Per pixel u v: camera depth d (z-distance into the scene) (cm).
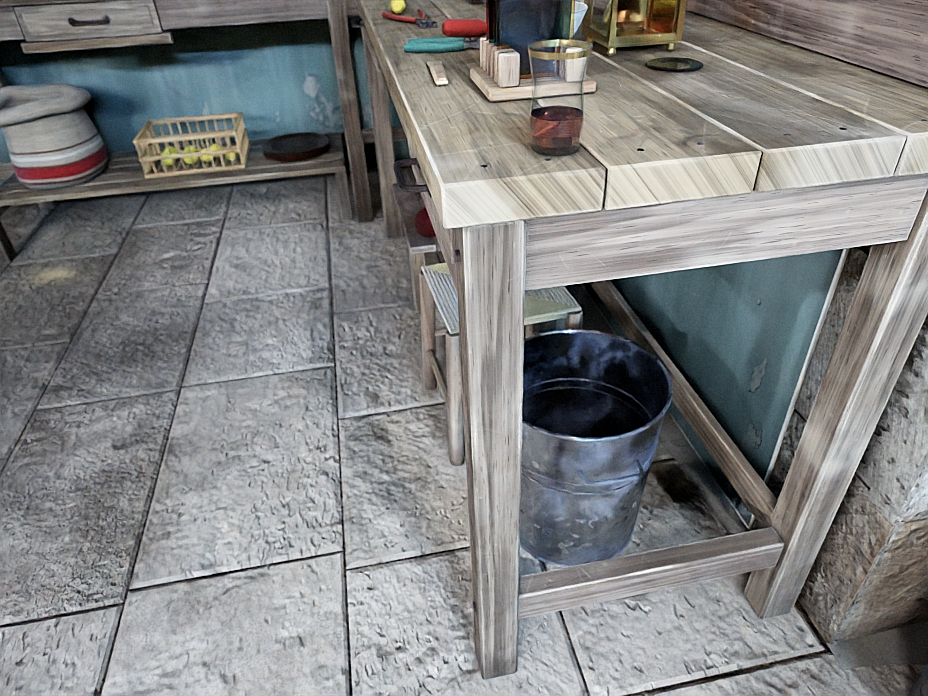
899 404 86.1
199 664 109.9
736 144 60.3
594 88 75.5
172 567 126.0
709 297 130.2
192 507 138.2
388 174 226.0
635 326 153.7
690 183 59.1
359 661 109.4
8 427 161.1
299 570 124.5
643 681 105.1
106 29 199.4
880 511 92.6
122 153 262.6
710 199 63.0
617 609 115.6
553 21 87.6
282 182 290.6
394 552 127.1
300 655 110.6
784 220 66.2
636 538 127.9
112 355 185.1
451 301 135.3
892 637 109.2
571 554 120.2
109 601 120.4
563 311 130.5
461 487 140.2
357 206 248.0
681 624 112.9
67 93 238.8
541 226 61.1
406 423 157.5
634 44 90.7
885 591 100.7
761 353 115.2
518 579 91.9
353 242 239.0
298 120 281.1
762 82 77.8
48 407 167.6
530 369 126.5
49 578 124.9
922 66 73.2
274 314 200.1
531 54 55.1
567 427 137.3
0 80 245.0
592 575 98.6
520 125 67.2
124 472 147.2
